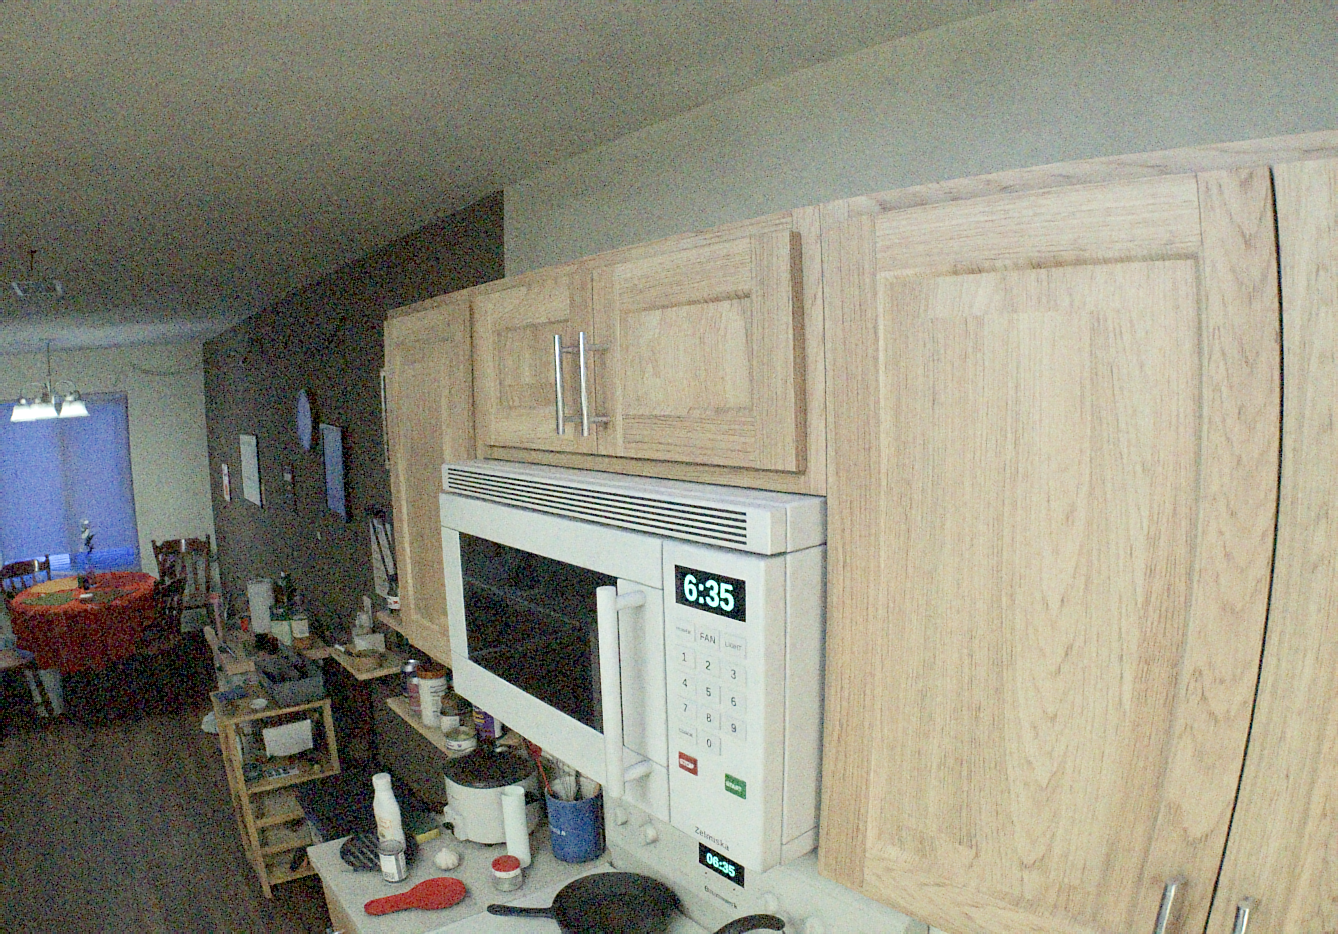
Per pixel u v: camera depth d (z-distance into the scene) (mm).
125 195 1532
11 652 4197
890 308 744
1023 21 881
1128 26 776
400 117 1317
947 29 969
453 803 1738
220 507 5739
